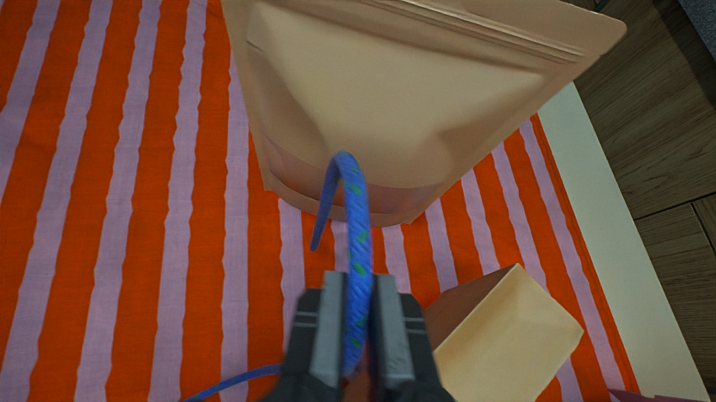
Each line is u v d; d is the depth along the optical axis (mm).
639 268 469
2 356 302
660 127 680
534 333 250
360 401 254
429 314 345
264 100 252
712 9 564
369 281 92
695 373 425
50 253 340
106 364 315
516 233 452
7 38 420
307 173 304
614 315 434
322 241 398
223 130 428
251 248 379
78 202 363
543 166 505
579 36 163
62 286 331
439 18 167
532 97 205
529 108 213
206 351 334
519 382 232
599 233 479
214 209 388
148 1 483
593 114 830
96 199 368
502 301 255
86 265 342
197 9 495
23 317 316
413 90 206
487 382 232
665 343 433
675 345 434
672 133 659
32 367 304
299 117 242
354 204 97
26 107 392
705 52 606
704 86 608
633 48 732
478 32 170
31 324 315
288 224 398
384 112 220
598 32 159
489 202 463
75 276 337
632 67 735
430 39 179
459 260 422
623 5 753
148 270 351
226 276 363
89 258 345
